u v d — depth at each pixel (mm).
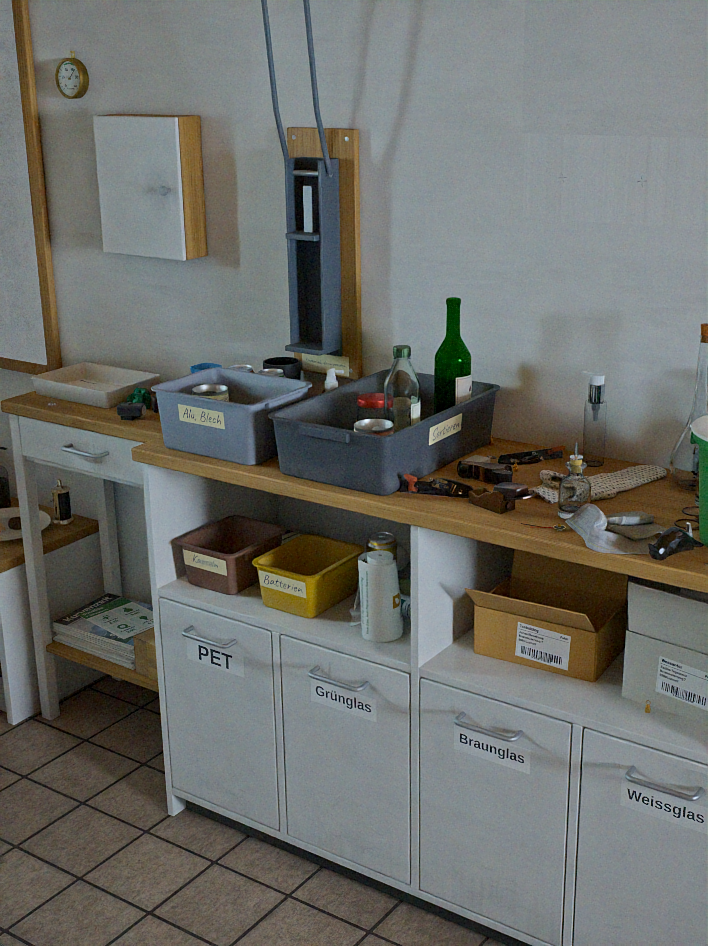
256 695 2655
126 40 2953
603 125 2342
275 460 2540
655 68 2258
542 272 2498
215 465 2517
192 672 2753
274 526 2809
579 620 2251
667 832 2156
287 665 2576
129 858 2785
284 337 2925
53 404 3031
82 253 3234
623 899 2249
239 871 2735
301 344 2802
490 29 2419
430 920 2571
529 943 2407
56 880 2716
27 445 3090
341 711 2524
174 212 2895
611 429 2506
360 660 2457
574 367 2515
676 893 2180
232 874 2725
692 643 2137
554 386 2553
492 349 2613
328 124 2693
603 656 2327
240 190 2880
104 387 3146
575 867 2294
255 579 2747
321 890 2668
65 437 2999
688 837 2134
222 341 3040
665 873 2181
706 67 2206
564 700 2249
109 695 3487
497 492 2221
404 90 2564
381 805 2532
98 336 3286
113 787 3053
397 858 2547
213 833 2867
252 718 2682
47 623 3287
